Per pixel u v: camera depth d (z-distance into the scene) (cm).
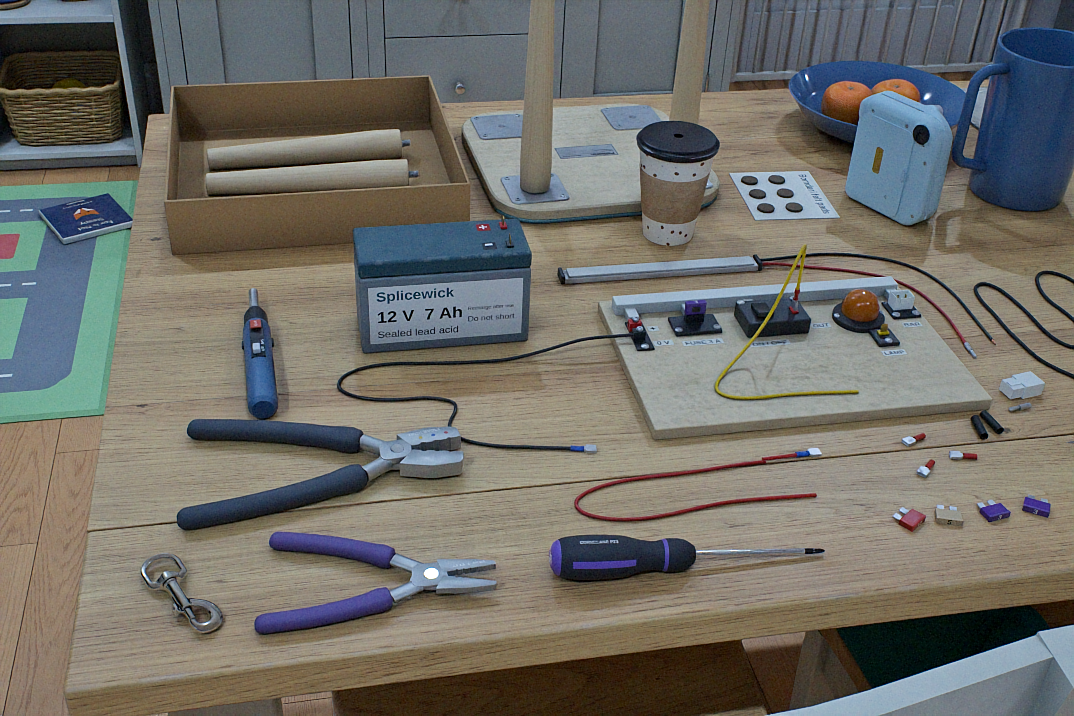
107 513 91.6
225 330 112.2
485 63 294.0
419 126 149.9
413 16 284.3
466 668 84.2
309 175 132.4
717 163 145.2
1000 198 137.8
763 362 109.2
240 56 282.6
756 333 108.5
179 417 101.4
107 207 281.7
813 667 130.2
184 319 113.4
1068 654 69.1
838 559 90.6
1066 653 69.2
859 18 363.0
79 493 205.1
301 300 116.9
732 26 301.0
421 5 283.2
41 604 184.6
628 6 293.8
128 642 81.5
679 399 104.1
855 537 92.6
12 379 229.1
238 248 123.9
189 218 121.0
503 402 104.8
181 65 280.4
